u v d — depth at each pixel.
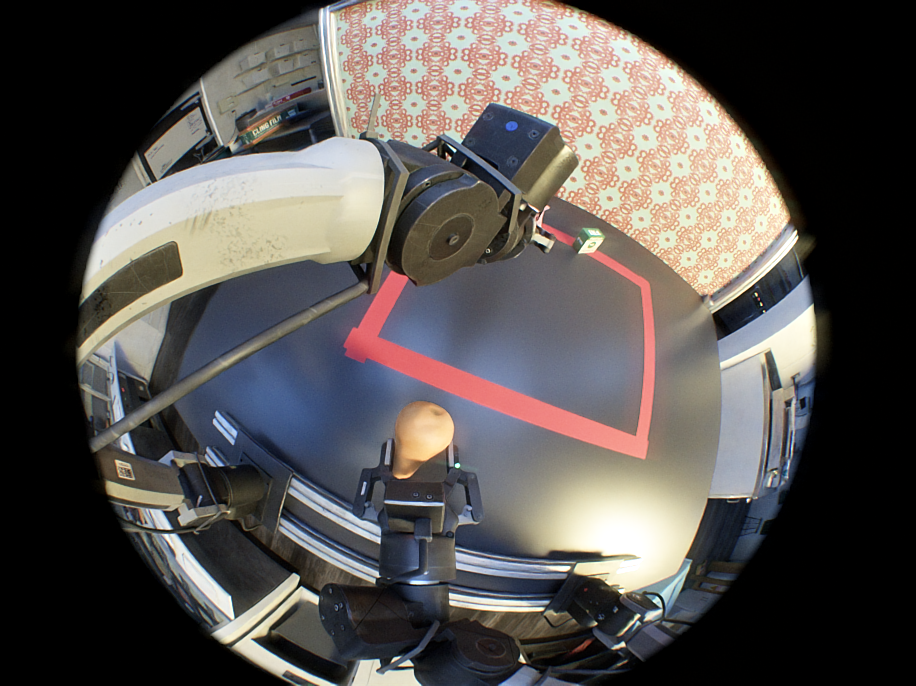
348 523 0.253
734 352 0.503
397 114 0.436
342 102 0.376
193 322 1.140
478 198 0.081
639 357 0.395
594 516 0.289
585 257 0.474
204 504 0.115
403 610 0.094
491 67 0.233
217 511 0.124
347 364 0.361
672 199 0.328
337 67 0.227
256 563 0.501
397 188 0.063
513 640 0.067
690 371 0.394
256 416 0.318
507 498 0.304
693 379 0.386
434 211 0.074
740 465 0.290
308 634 0.274
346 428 0.328
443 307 0.403
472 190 0.075
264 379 0.342
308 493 0.262
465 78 0.285
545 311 0.413
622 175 0.377
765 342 0.274
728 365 0.575
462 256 0.114
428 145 0.103
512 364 0.376
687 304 0.474
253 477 0.232
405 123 0.467
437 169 0.070
